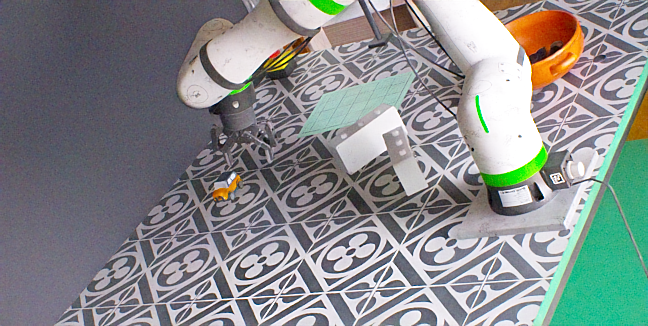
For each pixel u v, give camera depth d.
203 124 3.295
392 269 2.310
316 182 2.786
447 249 2.281
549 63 2.583
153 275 2.762
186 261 2.746
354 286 2.321
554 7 3.015
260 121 3.266
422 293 2.193
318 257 2.482
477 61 2.295
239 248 2.680
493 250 2.206
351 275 2.361
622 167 3.130
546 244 2.145
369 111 2.985
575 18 2.668
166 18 3.224
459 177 2.497
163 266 2.778
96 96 2.978
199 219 2.907
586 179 2.208
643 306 2.619
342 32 4.401
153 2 3.190
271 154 2.561
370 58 3.290
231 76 2.239
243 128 2.496
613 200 3.020
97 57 2.997
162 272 2.754
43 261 2.776
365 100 3.055
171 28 3.236
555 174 2.199
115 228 2.976
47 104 2.845
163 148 3.152
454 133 2.678
